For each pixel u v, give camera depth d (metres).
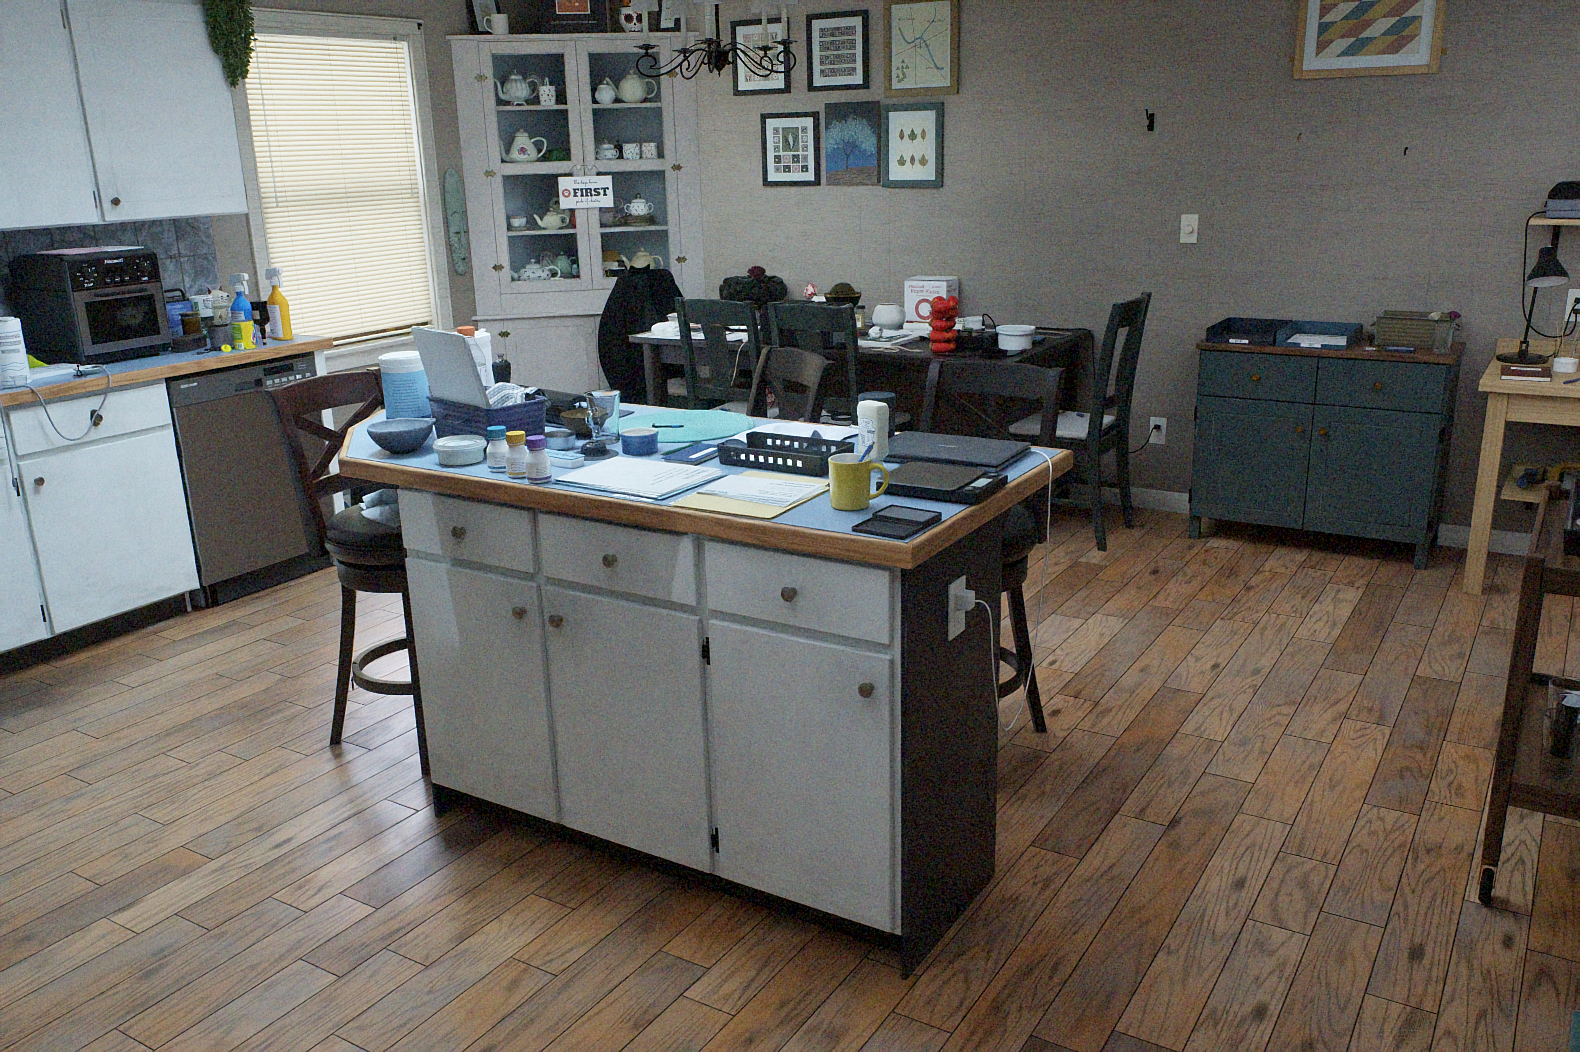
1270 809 3.172
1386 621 4.337
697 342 5.615
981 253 5.802
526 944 2.721
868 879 2.526
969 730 2.675
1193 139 5.196
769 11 5.063
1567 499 3.050
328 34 5.547
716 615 2.581
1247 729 3.594
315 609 4.734
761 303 6.158
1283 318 5.193
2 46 4.149
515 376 6.603
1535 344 4.736
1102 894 2.841
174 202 4.711
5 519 4.057
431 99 6.061
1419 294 4.911
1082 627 4.359
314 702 3.939
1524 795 2.662
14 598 4.113
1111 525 5.464
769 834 2.633
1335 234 5.011
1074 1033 2.407
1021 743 3.549
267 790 3.406
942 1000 2.509
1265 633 4.265
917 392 6.156
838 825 2.530
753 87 6.179
